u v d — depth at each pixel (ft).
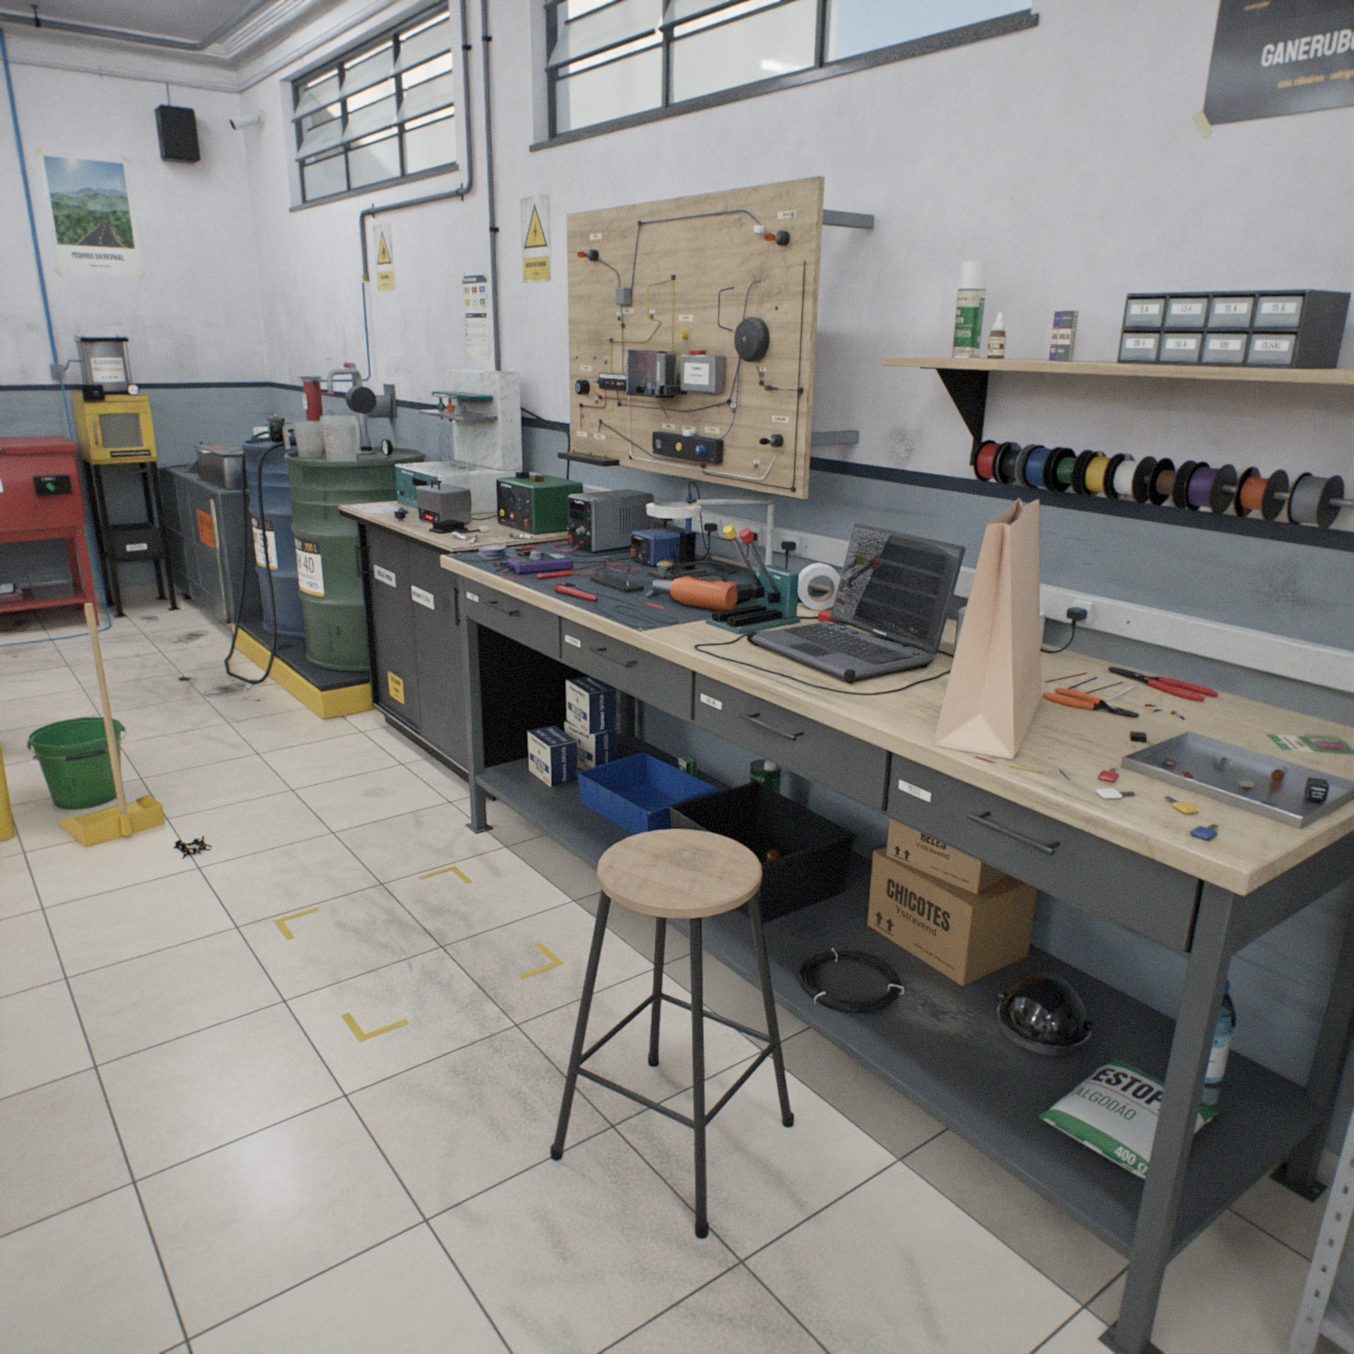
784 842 9.306
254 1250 6.039
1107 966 7.685
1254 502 5.979
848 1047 6.877
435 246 14.163
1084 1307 5.769
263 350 20.726
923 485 8.246
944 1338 5.571
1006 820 5.468
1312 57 5.616
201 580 18.804
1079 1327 5.645
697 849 6.461
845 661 6.859
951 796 5.740
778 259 7.935
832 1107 7.240
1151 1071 6.667
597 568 9.833
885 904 8.055
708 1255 6.052
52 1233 6.131
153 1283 5.820
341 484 13.891
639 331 9.493
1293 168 5.790
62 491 17.512
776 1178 6.613
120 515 19.976
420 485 12.695
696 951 5.894
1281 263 5.923
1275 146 5.841
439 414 12.749
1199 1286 5.902
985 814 5.519
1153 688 6.669
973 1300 5.794
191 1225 6.201
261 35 17.420
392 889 9.967
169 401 19.965
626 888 5.993
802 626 7.674
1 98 17.297
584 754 11.088
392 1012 8.168
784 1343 5.530
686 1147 6.855
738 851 6.444
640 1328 5.607
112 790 11.690
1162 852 4.659
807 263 7.706
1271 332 5.649
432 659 12.139
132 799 11.782
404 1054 7.695
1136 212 6.525
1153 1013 7.244
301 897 9.802
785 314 7.980
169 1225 6.198
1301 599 6.159
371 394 14.980
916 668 7.000
